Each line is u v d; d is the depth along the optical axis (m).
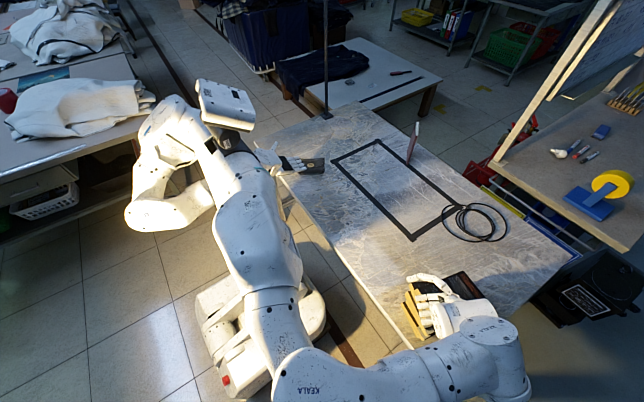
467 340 0.381
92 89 1.395
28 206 1.506
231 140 0.528
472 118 2.845
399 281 0.933
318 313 1.269
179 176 2.405
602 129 1.380
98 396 1.395
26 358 1.515
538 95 1.019
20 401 1.390
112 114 1.404
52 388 1.422
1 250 1.967
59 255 1.928
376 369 0.364
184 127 0.652
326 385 0.317
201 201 0.750
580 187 1.154
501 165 1.269
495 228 1.059
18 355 1.526
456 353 0.365
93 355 1.516
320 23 3.335
